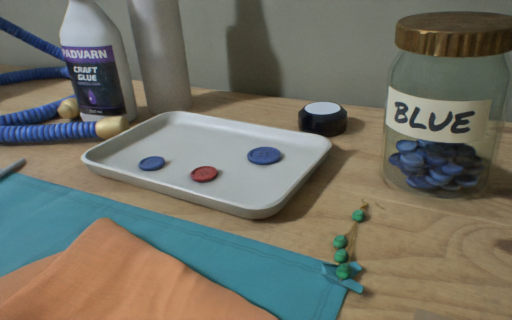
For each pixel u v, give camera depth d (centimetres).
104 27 42.9
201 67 58.0
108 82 44.7
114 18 61.3
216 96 54.6
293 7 48.4
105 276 23.5
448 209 29.8
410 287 23.5
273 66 52.8
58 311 22.0
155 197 33.3
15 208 32.9
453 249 26.1
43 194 34.5
